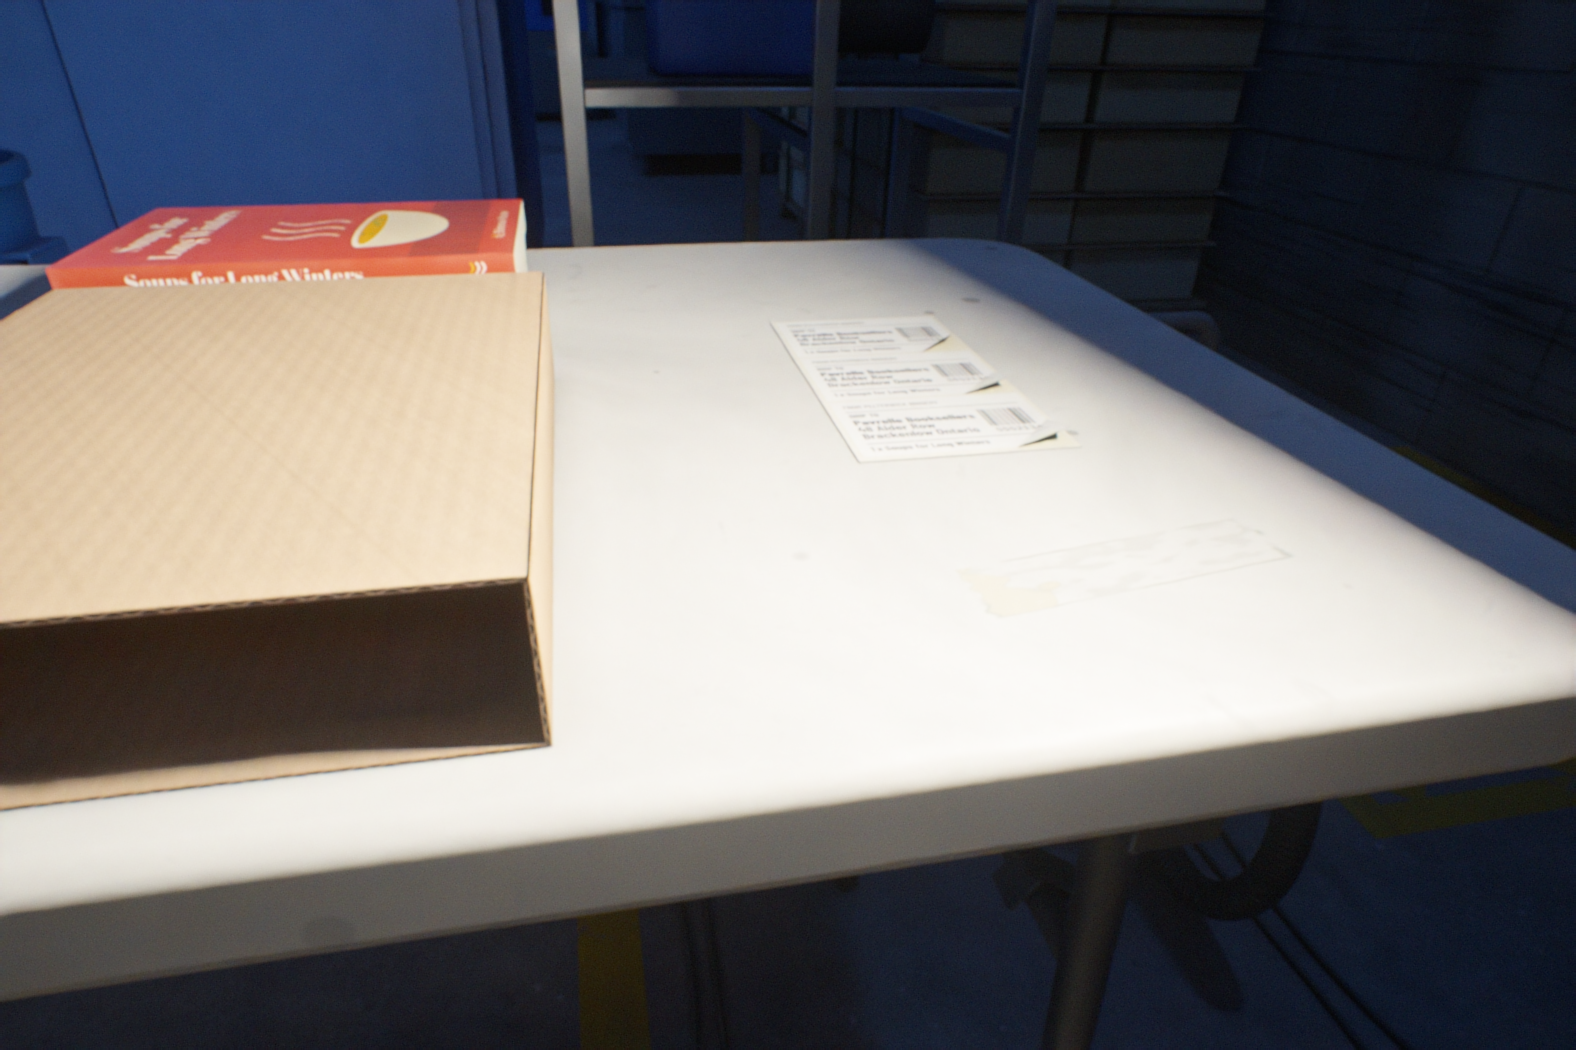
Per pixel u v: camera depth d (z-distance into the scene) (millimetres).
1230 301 2833
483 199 2041
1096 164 2623
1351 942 1039
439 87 1914
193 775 238
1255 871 921
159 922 223
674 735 258
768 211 4502
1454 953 1029
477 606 306
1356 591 327
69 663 277
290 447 283
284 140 1907
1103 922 421
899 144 2369
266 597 213
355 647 286
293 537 237
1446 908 1081
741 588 322
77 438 286
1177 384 502
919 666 286
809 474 399
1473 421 2074
